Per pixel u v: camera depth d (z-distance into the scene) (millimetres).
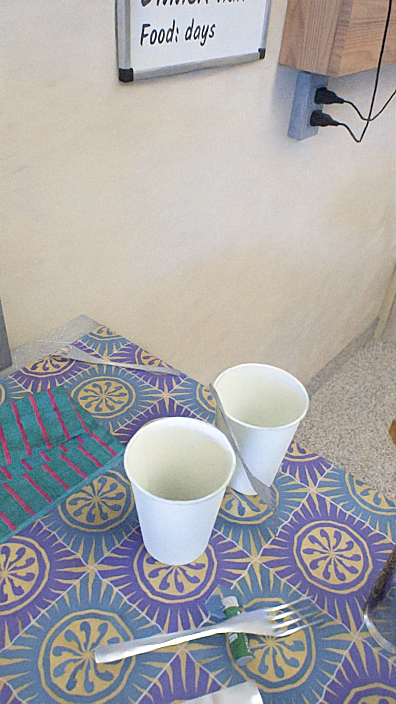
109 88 661
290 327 1530
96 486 539
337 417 1949
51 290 738
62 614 439
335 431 1893
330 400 2017
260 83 897
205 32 733
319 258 1465
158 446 475
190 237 940
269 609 452
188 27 705
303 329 1625
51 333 727
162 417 621
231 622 426
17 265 673
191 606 453
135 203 791
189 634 411
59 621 434
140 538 498
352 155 1326
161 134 768
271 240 1190
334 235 1475
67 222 705
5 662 408
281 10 854
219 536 506
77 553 481
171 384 664
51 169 648
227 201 981
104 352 703
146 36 658
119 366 684
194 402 643
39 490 524
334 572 487
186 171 850
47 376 659
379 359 2239
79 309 800
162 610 448
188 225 920
